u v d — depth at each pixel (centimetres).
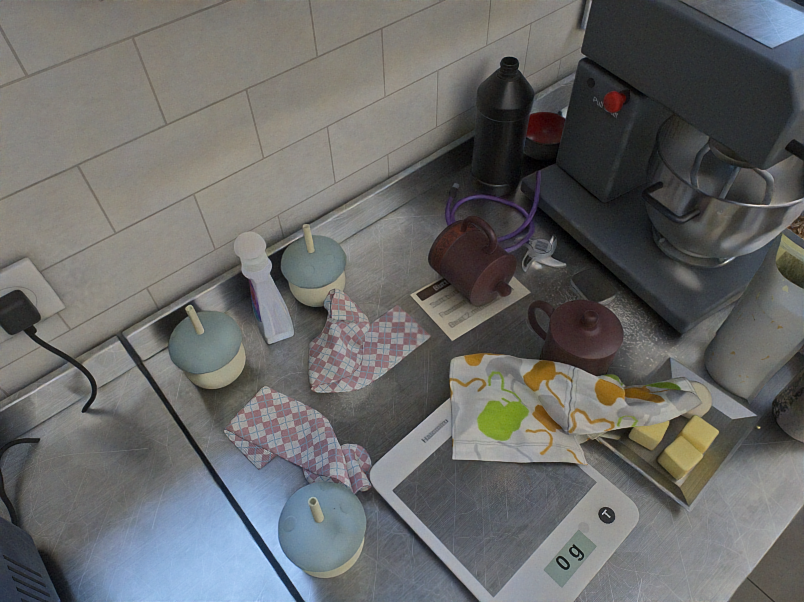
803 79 62.1
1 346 69.1
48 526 69.4
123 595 64.8
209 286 82.9
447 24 84.5
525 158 107.0
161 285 79.2
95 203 65.9
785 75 61.9
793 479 70.8
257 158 76.8
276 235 87.8
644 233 90.6
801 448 73.1
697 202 74.7
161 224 73.3
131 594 64.8
